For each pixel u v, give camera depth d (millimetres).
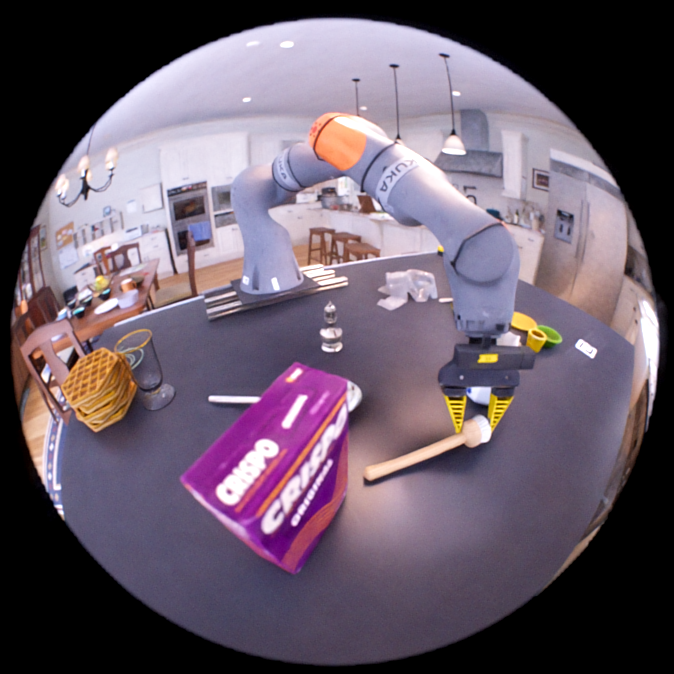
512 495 310
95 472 326
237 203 748
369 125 445
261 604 204
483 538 263
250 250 855
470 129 3215
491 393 401
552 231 2602
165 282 4105
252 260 867
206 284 3765
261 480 162
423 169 374
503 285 333
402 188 391
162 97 1759
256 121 4088
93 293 1648
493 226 299
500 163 3031
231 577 233
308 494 231
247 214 766
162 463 379
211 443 428
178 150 3288
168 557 236
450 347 662
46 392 739
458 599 191
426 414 479
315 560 266
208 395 534
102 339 758
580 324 761
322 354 654
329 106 3770
